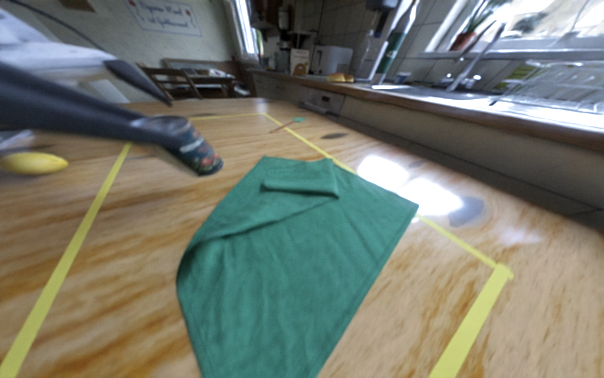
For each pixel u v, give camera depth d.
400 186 0.316
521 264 0.197
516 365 0.128
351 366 0.122
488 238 0.226
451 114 0.401
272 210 0.236
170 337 0.129
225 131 0.502
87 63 0.180
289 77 0.927
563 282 0.182
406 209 0.263
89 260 0.173
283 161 0.368
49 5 1.692
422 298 0.162
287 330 0.136
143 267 0.171
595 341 0.142
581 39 0.487
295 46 1.162
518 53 0.536
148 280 0.161
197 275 0.163
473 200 0.293
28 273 0.160
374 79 0.707
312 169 0.328
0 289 0.149
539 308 0.160
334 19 1.016
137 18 2.018
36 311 0.138
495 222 0.252
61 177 0.281
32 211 0.220
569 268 0.197
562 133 0.286
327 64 0.913
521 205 0.289
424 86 0.738
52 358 0.117
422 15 0.685
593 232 0.246
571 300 0.168
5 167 0.244
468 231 0.234
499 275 0.185
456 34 0.687
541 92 0.347
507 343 0.138
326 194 0.267
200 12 2.226
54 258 0.173
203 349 0.124
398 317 0.148
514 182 0.379
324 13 1.053
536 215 0.270
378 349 0.131
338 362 0.124
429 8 0.658
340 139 0.502
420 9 0.681
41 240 0.188
